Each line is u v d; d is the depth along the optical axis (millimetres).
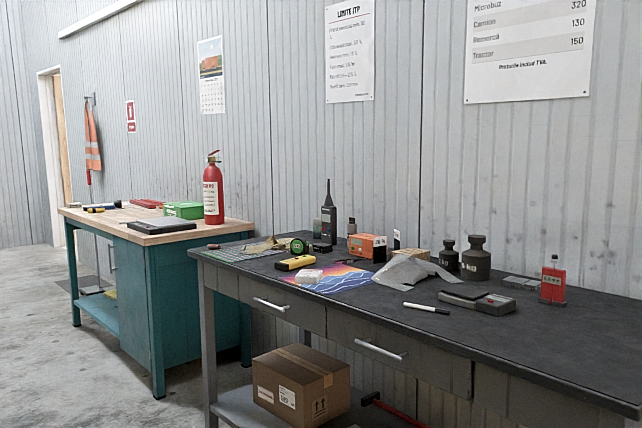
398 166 2113
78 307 3637
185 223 2720
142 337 2750
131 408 2622
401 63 2044
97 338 3528
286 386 2071
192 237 2689
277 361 2204
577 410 1026
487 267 1666
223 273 2034
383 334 1399
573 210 1606
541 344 1170
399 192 2124
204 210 2876
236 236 2908
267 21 2668
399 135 2091
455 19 1843
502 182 1774
